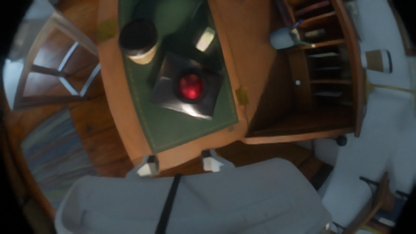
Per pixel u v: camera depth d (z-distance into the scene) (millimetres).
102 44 196
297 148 652
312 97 381
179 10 249
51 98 288
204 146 330
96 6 554
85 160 746
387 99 157
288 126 359
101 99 777
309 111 398
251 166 101
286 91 425
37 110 431
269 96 392
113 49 211
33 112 393
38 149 437
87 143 754
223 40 307
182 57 254
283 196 70
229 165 114
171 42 260
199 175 93
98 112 778
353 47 152
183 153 311
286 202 64
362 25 156
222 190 78
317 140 564
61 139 617
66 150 647
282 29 306
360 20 151
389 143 153
